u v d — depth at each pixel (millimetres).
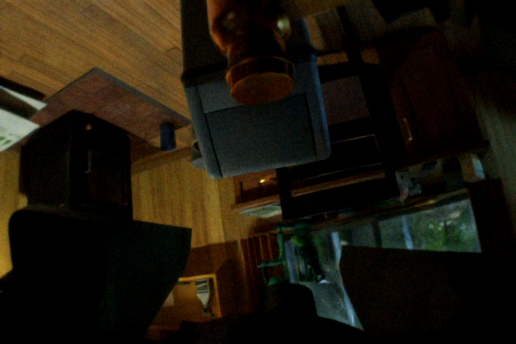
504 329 69
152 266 113
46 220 78
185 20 1001
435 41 1726
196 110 966
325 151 1008
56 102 1973
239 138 997
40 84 1774
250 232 2648
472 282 81
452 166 1722
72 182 1987
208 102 956
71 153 2024
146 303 110
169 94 2188
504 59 181
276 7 287
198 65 951
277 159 1021
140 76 1944
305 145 1001
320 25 1743
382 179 1227
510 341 70
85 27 1457
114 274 88
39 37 1421
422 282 93
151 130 2591
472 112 1591
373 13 1670
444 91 1676
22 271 81
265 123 977
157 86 2077
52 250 80
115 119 2335
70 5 1296
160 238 117
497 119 2068
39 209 80
